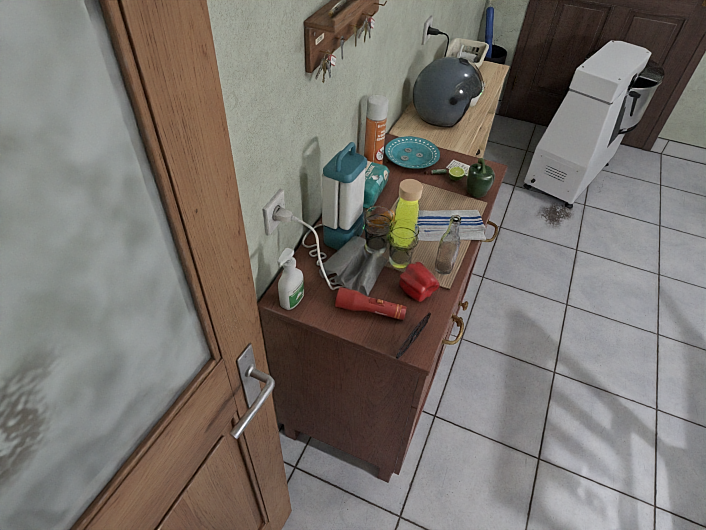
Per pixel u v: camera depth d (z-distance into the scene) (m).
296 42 1.057
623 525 1.688
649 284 2.442
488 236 2.641
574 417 1.951
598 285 2.427
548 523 1.685
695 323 2.286
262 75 0.975
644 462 1.838
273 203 1.179
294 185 1.284
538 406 1.979
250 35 0.895
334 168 1.232
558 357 2.138
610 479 1.791
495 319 2.267
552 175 2.743
